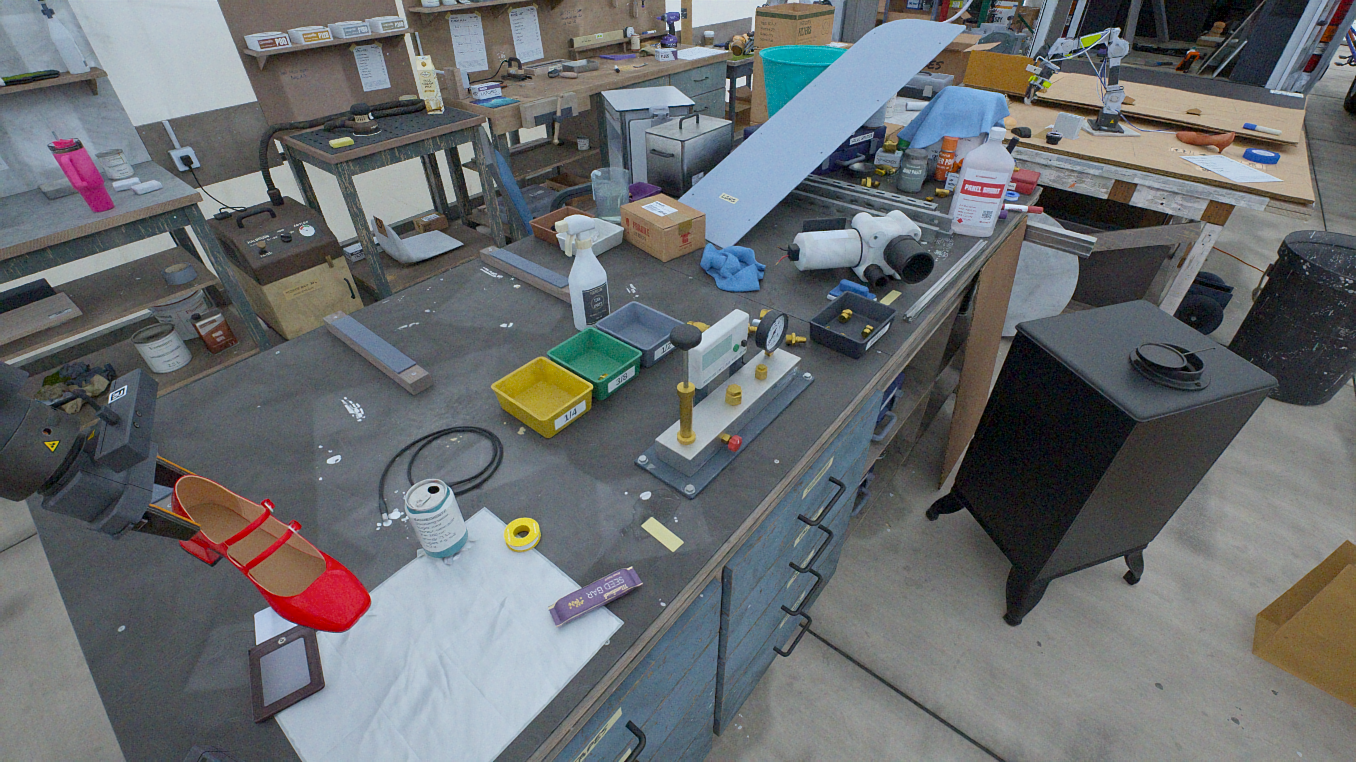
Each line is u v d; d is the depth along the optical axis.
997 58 3.004
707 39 4.785
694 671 1.021
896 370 1.451
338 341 1.305
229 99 2.880
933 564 1.900
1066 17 5.039
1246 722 1.503
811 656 1.666
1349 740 1.459
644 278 1.524
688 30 4.545
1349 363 2.329
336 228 3.535
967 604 1.788
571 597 0.792
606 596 0.796
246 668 0.732
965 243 1.684
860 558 1.920
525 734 0.675
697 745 1.264
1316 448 2.297
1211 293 2.858
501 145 3.110
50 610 1.760
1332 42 4.930
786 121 1.893
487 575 0.839
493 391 1.166
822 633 1.719
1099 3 5.667
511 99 3.091
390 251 3.134
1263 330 2.491
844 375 1.203
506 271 1.546
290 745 0.663
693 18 5.186
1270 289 2.465
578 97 3.322
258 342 2.542
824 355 1.257
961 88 1.989
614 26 4.088
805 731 1.510
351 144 2.573
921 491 2.142
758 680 1.504
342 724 0.681
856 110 1.806
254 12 2.533
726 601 1.032
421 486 0.825
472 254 3.259
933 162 2.016
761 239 1.704
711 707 1.224
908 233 1.427
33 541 1.961
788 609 1.358
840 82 1.916
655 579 0.836
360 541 0.886
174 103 2.720
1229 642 1.677
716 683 1.249
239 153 2.698
